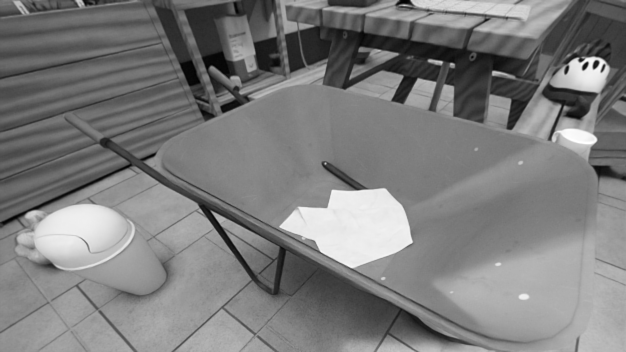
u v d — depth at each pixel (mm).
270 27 2127
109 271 755
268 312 904
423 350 823
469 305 385
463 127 599
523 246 422
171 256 1062
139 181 1387
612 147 1310
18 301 929
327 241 672
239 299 936
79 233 666
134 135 1405
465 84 669
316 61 2708
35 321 881
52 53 1039
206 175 588
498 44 497
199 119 1643
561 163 511
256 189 697
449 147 632
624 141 1282
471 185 638
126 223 776
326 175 843
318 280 990
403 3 643
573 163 496
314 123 780
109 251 720
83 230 671
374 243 670
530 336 282
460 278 452
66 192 1291
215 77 898
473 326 319
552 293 328
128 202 1277
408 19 557
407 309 303
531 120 893
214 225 719
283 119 732
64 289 961
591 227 377
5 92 994
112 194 1316
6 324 874
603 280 995
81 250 672
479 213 582
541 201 485
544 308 317
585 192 435
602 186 1374
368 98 684
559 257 364
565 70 968
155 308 913
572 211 418
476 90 664
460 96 695
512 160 575
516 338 281
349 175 816
